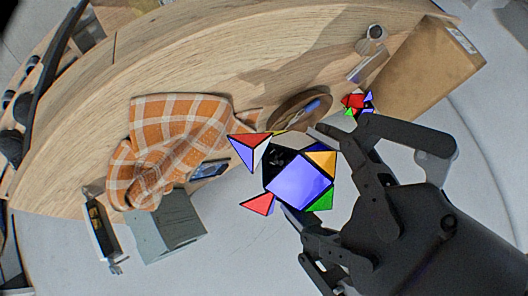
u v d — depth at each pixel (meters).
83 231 0.242
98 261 0.238
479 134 0.670
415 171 0.538
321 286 0.123
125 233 0.295
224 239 0.364
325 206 0.160
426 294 0.053
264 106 0.262
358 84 0.373
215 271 0.337
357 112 0.433
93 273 0.218
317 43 0.198
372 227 0.101
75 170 0.087
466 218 0.068
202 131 0.173
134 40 0.103
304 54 0.205
